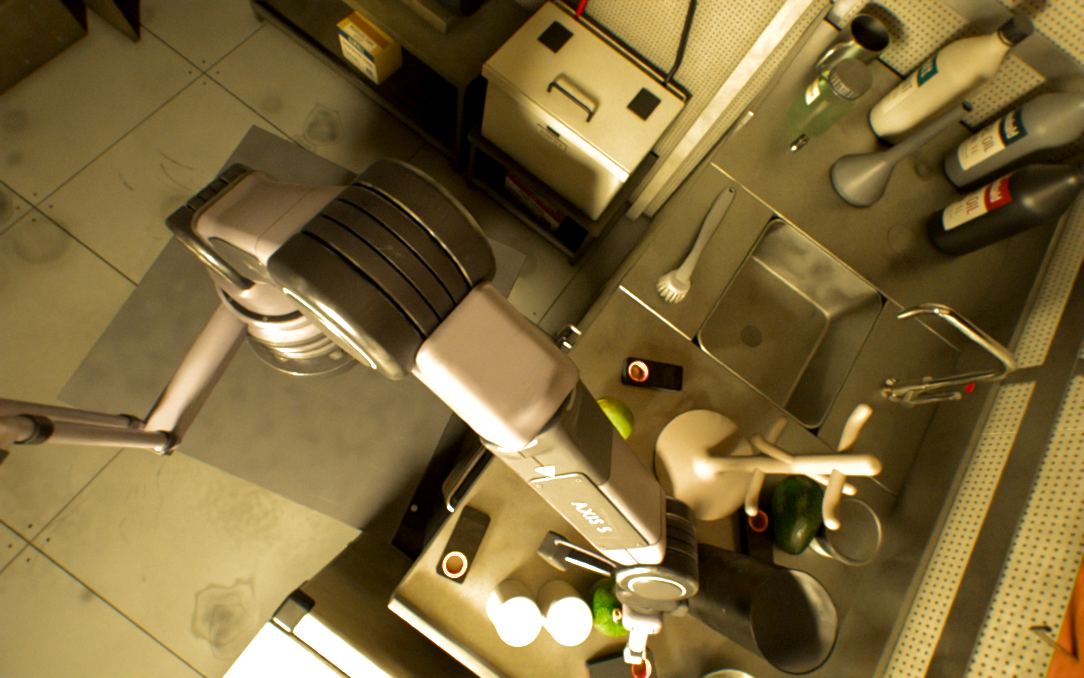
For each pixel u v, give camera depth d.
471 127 1.618
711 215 0.846
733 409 0.795
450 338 0.234
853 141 0.965
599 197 1.396
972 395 0.813
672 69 1.305
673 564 0.347
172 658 1.334
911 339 0.883
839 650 0.720
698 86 1.339
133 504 1.398
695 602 0.642
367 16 1.381
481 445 0.936
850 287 0.923
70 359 1.453
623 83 1.292
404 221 0.215
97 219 1.554
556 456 0.267
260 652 0.580
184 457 1.446
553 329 1.727
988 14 0.884
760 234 0.885
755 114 0.938
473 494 0.698
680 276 0.791
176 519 1.408
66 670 1.290
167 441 0.566
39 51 1.596
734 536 0.748
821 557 0.764
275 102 1.742
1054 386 0.718
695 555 0.364
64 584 1.330
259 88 1.743
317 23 1.778
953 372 0.880
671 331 0.807
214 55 1.743
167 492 1.419
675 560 0.349
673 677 0.689
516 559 0.689
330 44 1.768
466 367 0.236
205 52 1.739
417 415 0.838
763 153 0.921
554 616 0.612
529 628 0.602
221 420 0.786
